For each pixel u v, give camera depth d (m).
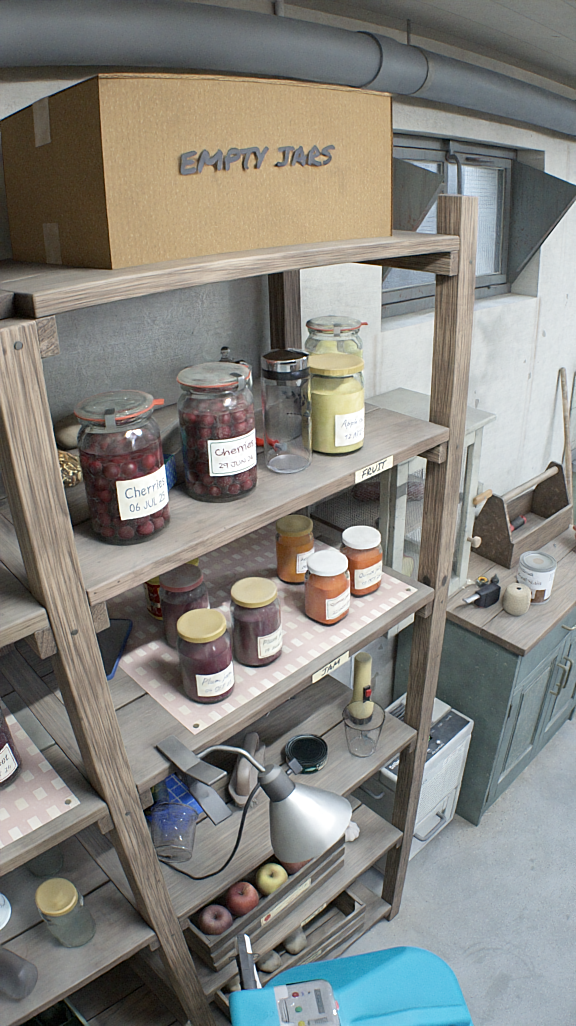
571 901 1.791
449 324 0.972
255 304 1.258
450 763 1.837
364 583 1.159
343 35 0.992
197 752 0.880
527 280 2.017
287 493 0.850
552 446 2.469
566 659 2.044
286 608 1.153
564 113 1.548
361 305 1.463
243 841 1.138
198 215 0.670
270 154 0.698
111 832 0.852
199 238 0.682
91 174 0.598
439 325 0.986
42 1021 1.374
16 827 0.744
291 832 0.828
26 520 0.590
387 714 1.419
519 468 2.322
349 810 0.863
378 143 0.794
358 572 1.145
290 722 1.407
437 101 1.396
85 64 0.781
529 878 1.889
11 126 0.712
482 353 1.887
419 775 1.470
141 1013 1.438
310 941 1.642
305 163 0.729
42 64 0.732
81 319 1.020
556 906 1.783
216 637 0.902
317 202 0.768
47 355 0.553
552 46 1.241
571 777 2.245
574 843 1.988
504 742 1.922
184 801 1.216
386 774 1.694
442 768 1.807
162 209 0.640
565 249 2.059
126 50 0.771
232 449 0.799
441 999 1.122
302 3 1.023
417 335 1.641
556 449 2.507
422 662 1.288
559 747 2.381
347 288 1.415
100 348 1.063
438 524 1.134
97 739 0.741
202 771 0.814
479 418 1.448
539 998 1.513
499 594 1.848
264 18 0.882
